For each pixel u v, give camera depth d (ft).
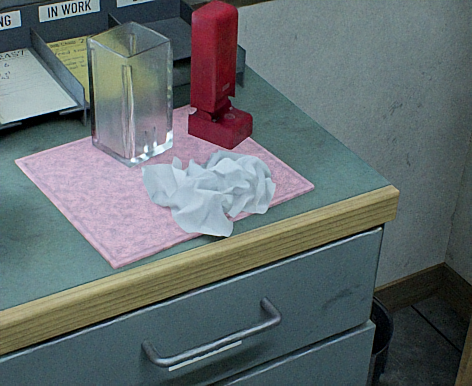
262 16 5.653
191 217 3.547
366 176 3.940
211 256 3.484
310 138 4.174
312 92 6.185
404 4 6.198
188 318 3.595
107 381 3.546
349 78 6.291
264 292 3.745
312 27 5.897
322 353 4.161
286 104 4.416
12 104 4.122
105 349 3.452
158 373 3.671
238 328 3.778
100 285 3.311
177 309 3.538
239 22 5.589
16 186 3.791
